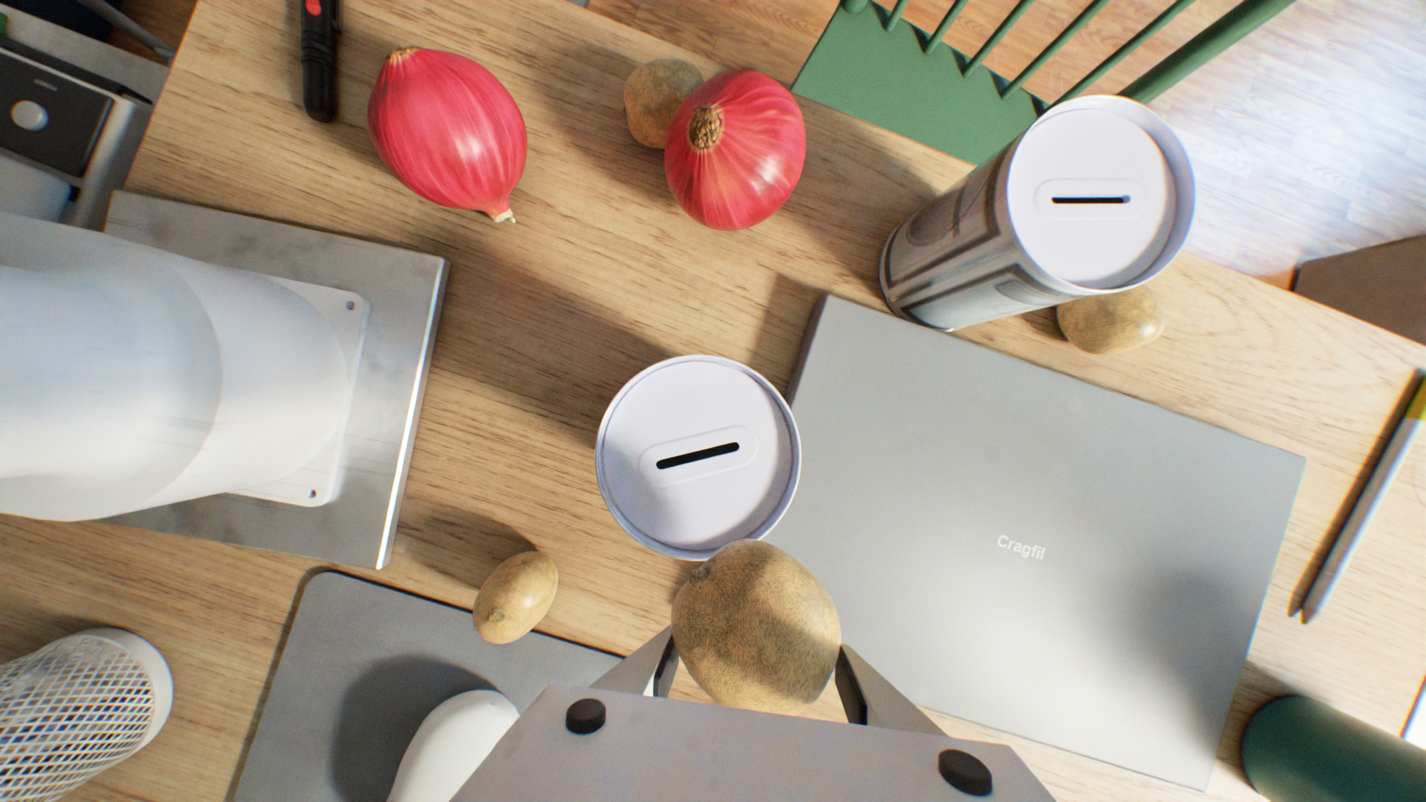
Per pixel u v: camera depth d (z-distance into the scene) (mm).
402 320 257
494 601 223
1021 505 262
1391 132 1107
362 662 263
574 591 273
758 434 174
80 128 278
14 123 276
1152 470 265
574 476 273
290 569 265
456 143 200
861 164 281
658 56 275
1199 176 1084
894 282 265
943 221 215
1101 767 288
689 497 173
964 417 260
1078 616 263
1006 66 1062
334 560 255
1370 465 296
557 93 273
